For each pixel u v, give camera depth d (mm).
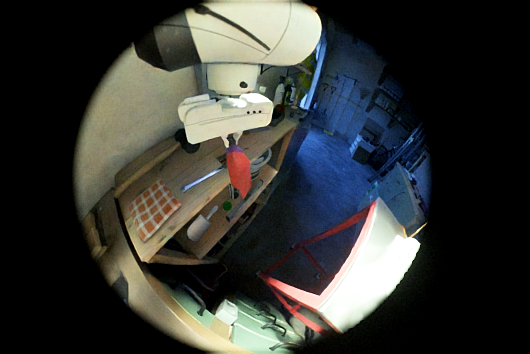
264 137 429
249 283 751
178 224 202
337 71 1703
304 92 1064
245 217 888
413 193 384
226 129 233
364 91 1574
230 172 289
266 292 703
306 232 1088
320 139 2423
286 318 524
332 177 1654
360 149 1933
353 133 2407
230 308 263
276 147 780
